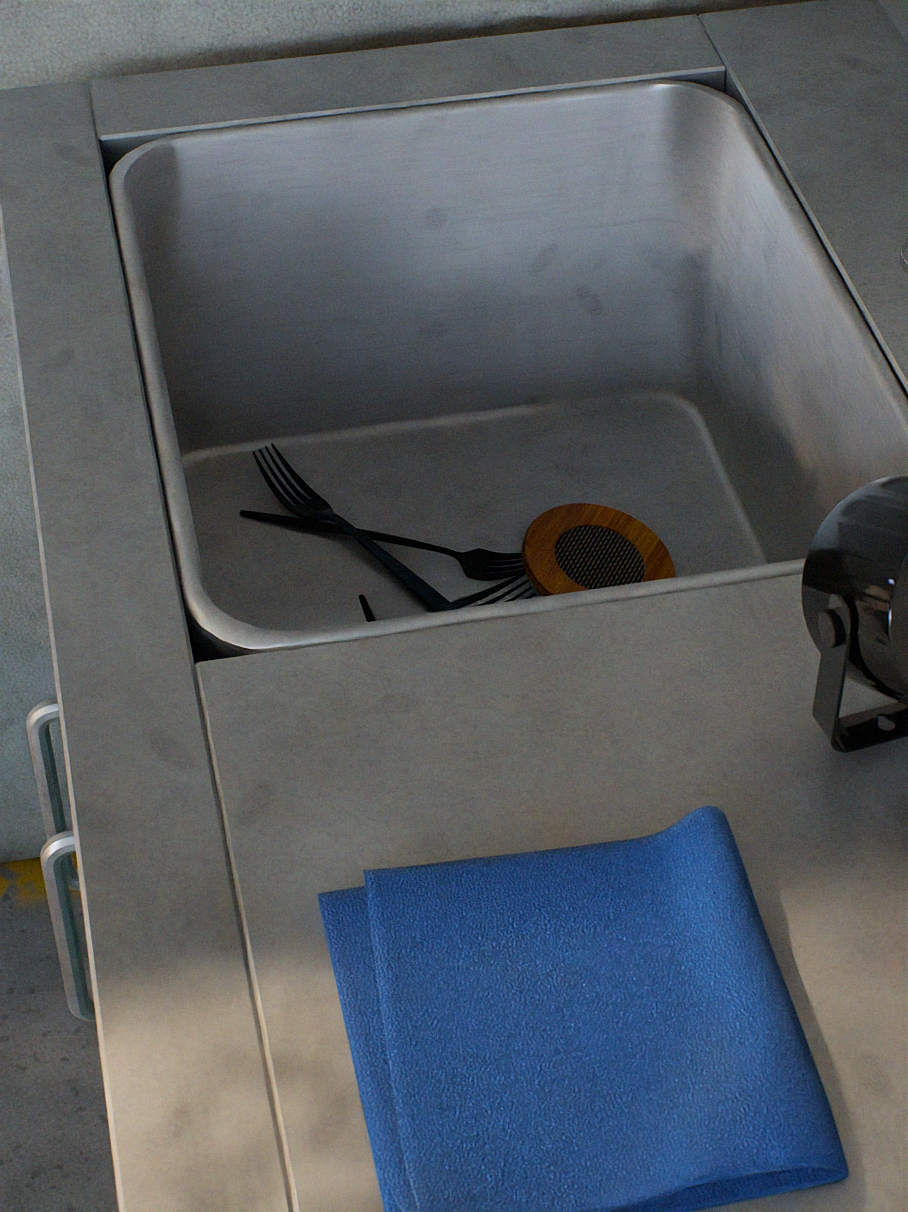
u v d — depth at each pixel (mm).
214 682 1092
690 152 1500
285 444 1602
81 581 1141
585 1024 944
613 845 1009
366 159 1463
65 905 1186
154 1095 927
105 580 1142
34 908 2089
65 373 1259
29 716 1226
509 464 1588
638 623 1120
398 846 1020
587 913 984
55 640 1112
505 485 1573
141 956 976
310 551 1525
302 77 1477
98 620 1122
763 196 1410
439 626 1123
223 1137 913
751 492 1527
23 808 2081
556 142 1483
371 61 1491
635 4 1649
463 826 1028
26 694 1986
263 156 1446
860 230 1356
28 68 1585
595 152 1495
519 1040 939
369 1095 920
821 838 1023
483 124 1463
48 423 1229
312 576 1508
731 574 1146
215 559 1519
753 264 1450
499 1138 905
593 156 1497
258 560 1519
